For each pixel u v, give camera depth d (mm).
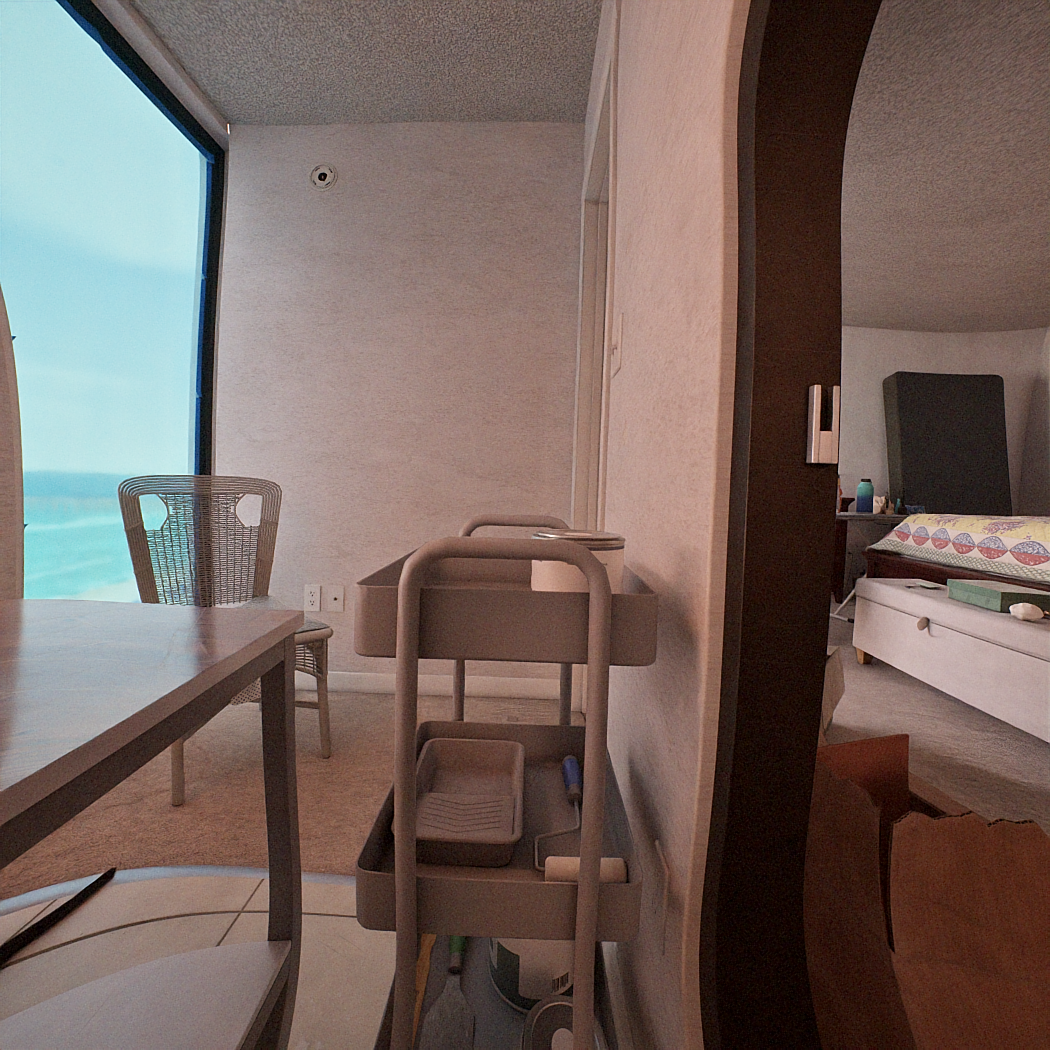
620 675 1033
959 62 2005
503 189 2230
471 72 1922
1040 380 4748
